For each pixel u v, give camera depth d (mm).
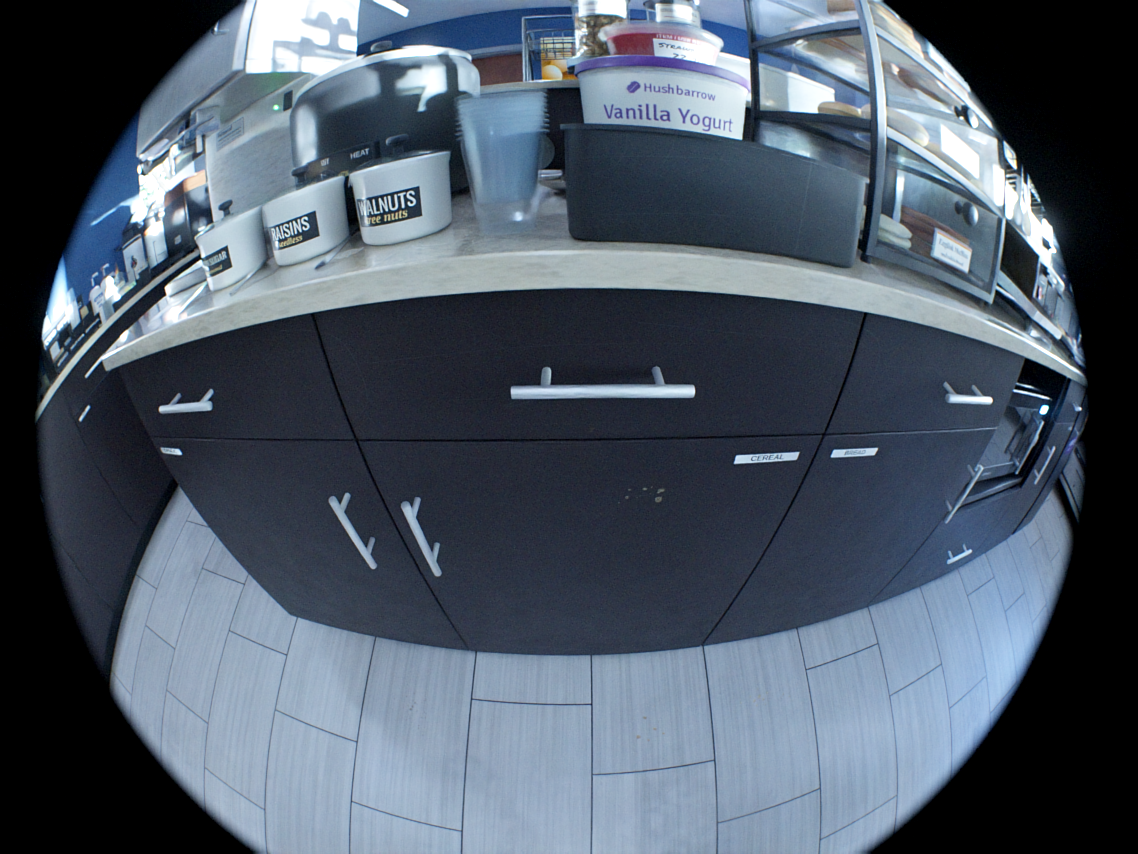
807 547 564
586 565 570
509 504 486
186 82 179
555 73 2531
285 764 560
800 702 732
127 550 817
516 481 460
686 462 439
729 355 354
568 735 756
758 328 335
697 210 271
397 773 636
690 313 330
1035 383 425
